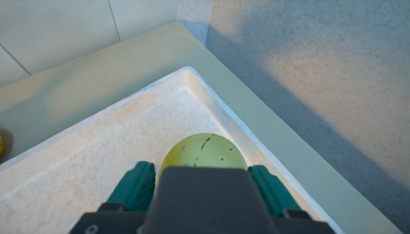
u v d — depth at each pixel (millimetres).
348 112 345
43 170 232
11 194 218
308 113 414
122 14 351
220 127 285
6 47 272
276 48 407
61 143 225
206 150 140
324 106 376
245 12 433
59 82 317
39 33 286
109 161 245
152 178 130
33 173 226
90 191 224
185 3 444
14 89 303
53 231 202
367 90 306
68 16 295
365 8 265
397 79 272
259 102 326
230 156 145
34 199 217
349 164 390
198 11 494
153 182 131
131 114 280
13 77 305
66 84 315
